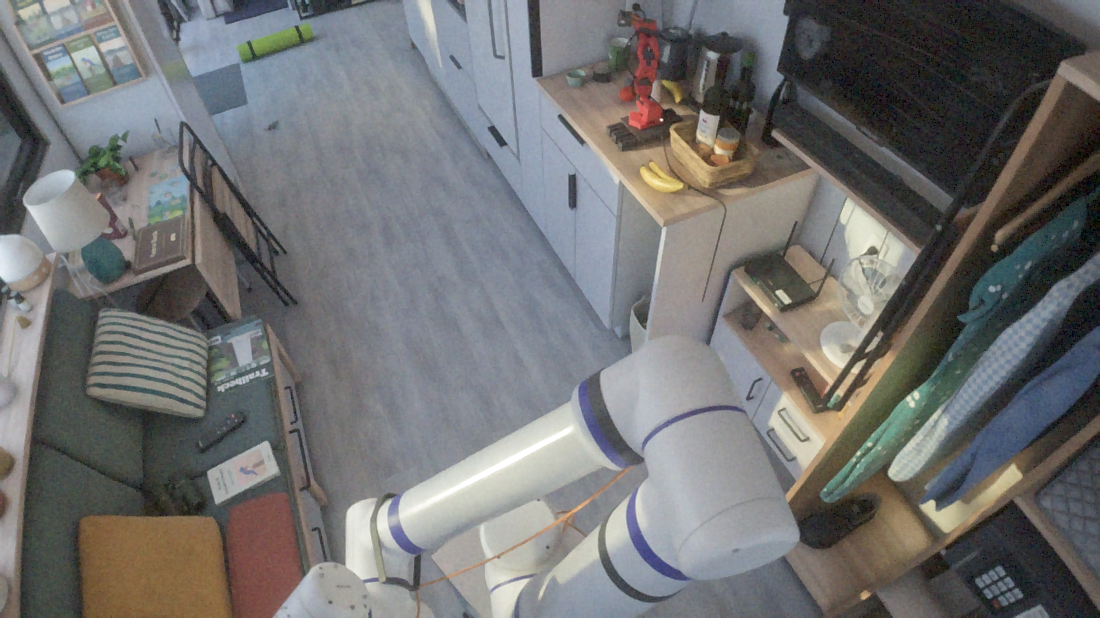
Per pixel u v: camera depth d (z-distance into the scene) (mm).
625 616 771
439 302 2683
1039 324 781
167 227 1958
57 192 1671
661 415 658
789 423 1864
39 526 1194
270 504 1595
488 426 2251
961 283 972
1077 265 984
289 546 1516
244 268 2905
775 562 1859
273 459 1689
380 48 4420
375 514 906
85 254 1732
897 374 1196
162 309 2140
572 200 2202
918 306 1097
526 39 2124
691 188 1688
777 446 1918
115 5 1930
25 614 1046
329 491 2109
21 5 1754
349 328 2610
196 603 1333
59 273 1821
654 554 655
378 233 3018
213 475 1661
